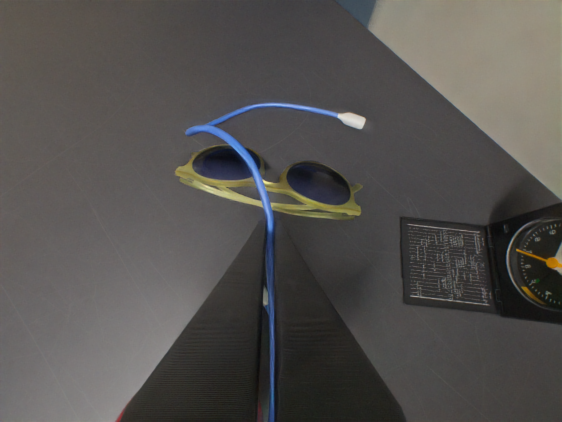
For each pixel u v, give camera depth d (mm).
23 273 184
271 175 210
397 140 222
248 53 250
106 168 210
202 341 65
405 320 178
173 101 231
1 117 223
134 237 193
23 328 173
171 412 51
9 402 160
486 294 183
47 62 243
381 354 171
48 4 266
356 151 218
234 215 199
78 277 183
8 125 221
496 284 182
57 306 177
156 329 174
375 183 209
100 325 174
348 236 195
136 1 269
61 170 209
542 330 177
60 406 160
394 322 177
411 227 197
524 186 210
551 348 174
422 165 215
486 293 183
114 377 165
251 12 267
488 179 212
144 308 178
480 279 186
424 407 162
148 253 189
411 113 231
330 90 237
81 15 262
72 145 216
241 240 193
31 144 216
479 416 161
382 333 175
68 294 180
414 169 214
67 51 247
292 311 76
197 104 230
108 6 266
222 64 245
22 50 247
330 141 221
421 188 208
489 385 166
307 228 197
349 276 186
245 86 237
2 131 219
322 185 188
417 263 189
